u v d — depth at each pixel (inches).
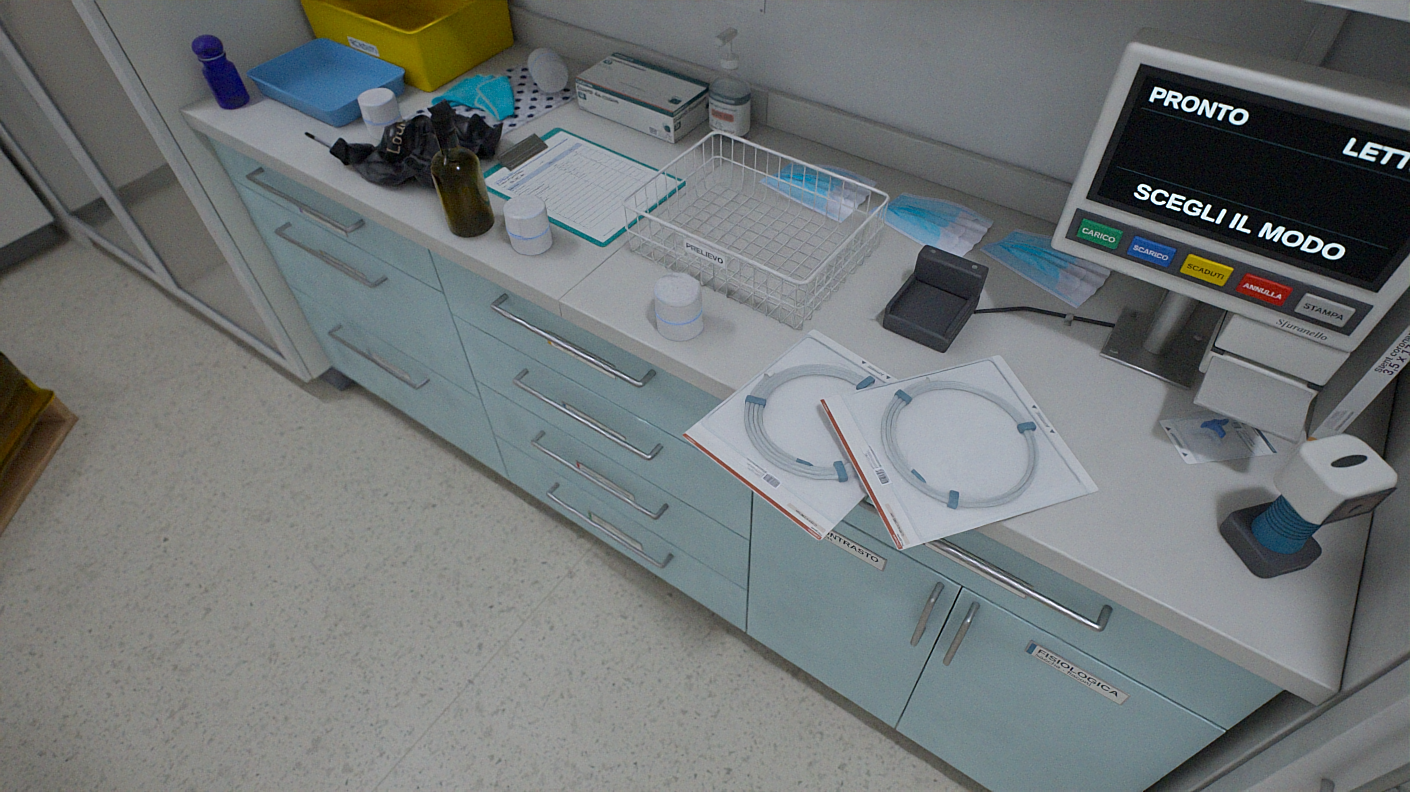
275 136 61.62
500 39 69.13
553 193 55.57
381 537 78.85
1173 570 35.73
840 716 66.48
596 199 54.99
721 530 57.60
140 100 62.38
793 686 68.22
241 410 90.22
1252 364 37.82
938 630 48.72
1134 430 40.97
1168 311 42.19
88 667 70.71
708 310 47.61
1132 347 44.52
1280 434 35.27
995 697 49.80
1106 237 37.46
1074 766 49.49
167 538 79.31
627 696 67.97
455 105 63.41
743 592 62.25
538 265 50.71
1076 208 37.69
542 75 62.98
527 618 72.86
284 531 79.55
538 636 71.69
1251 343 37.04
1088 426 41.21
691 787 63.12
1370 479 30.82
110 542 79.15
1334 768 32.04
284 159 59.45
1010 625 43.95
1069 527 37.30
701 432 41.49
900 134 54.83
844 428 40.52
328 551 77.93
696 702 67.51
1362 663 31.64
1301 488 32.08
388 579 75.78
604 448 60.43
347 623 72.92
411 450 85.92
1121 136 34.36
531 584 75.11
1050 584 39.77
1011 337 45.57
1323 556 36.02
